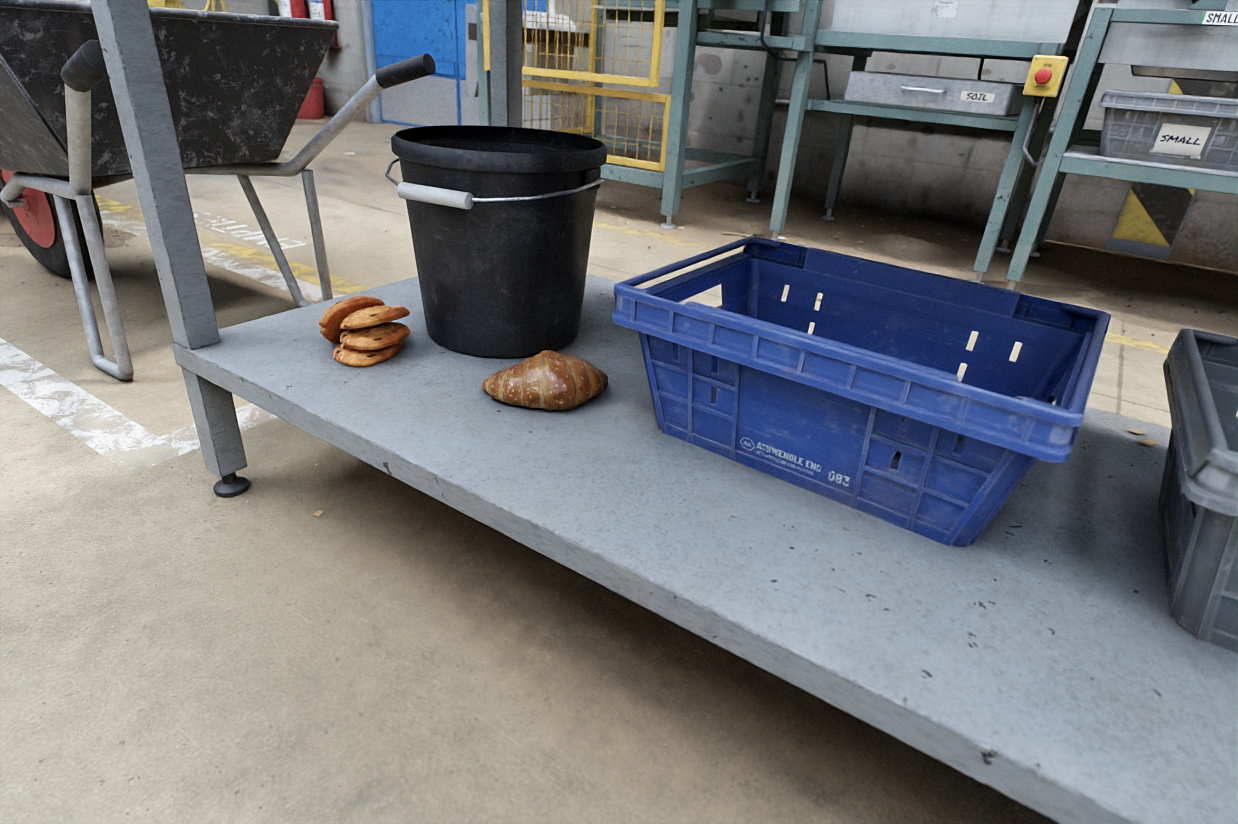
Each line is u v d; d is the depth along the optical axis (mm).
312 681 695
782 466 666
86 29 1010
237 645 729
